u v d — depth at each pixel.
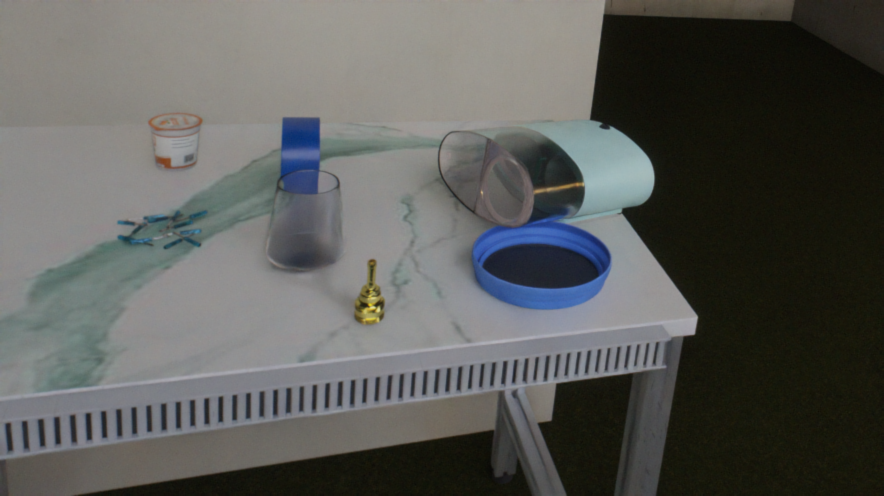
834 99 4.727
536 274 1.217
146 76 1.548
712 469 2.068
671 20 5.731
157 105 1.570
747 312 2.702
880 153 4.095
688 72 4.786
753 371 2.436
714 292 2.780
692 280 2.827
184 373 0.948
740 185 3.545
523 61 1.807
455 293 1.157
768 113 4.373
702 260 2.952
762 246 3.103
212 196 1.293
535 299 1.139
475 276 1.201
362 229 1.269
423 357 1.034
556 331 1.114
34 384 0.902
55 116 1.513
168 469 1.801
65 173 1.292
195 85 1.583
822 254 3.114
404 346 1.043
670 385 1.223
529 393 2.085
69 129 1.419
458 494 1.889
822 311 2.770
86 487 1.747
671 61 4.923
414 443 2.006
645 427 1.231
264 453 1.872
